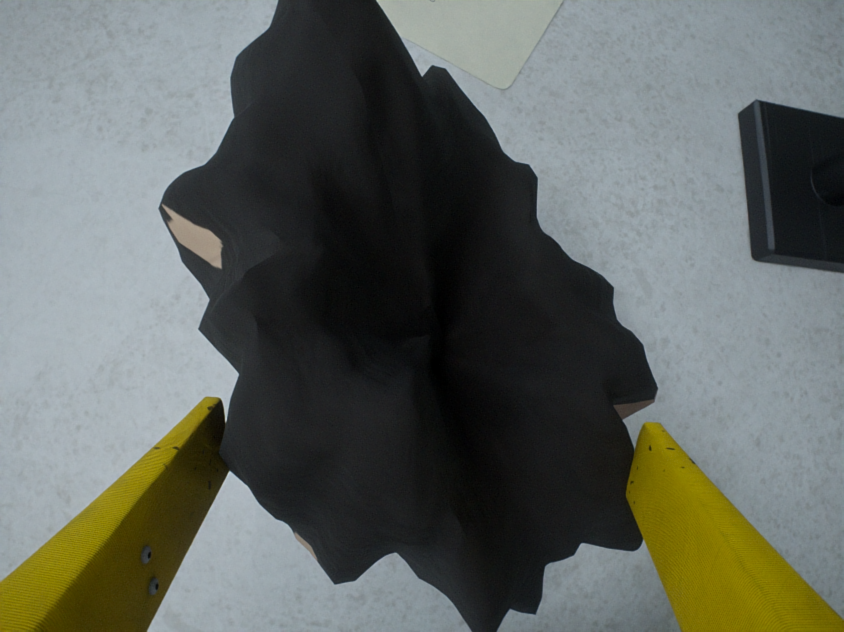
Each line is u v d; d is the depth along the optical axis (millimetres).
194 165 174
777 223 182
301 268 79
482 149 111
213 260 110
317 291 82
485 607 99
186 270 168
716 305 187
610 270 184
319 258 79
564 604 166
